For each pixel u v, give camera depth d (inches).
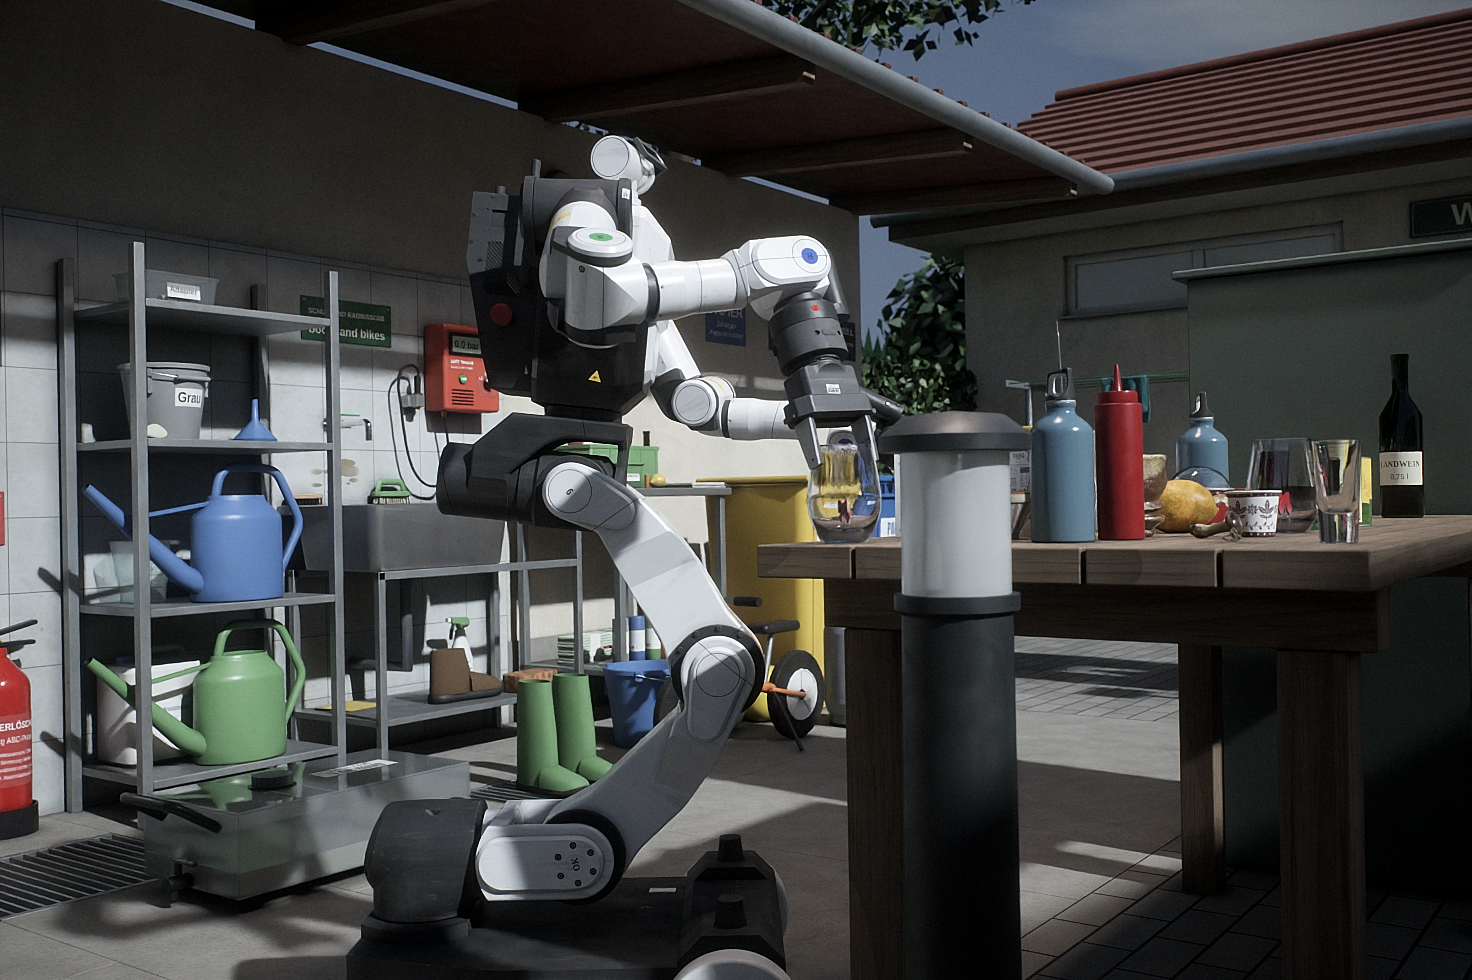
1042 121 418.96
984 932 50.52
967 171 251.33
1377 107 304.44
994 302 357.58
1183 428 328.59
